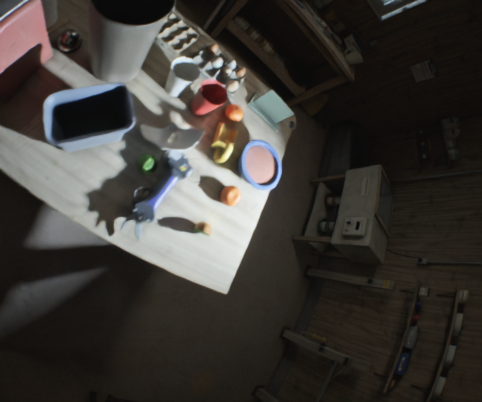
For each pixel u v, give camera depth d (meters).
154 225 0.590
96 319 1.089
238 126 0.786
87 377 0.961
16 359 0.694
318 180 2.267
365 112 2.341
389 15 1.207
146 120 0.590
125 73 0.486
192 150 0.674
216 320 1.586
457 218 1.311
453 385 0.663
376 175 1.656
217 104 0.651
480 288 0.890
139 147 0.577
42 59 0.374
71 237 1.068
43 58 0.375
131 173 0.561
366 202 1.619
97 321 1.091
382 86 1.897
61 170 0.448
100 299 1.127
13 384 0.613
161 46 0.619
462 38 0.881
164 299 1.373
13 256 0.830
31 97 0.386
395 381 1.048
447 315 1.029
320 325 1.927
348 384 1.324
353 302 1.803
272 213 1.998
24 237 0.887
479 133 1.301
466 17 0.696
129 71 0.487
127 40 0.333
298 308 2.154
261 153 0.750
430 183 1.691
